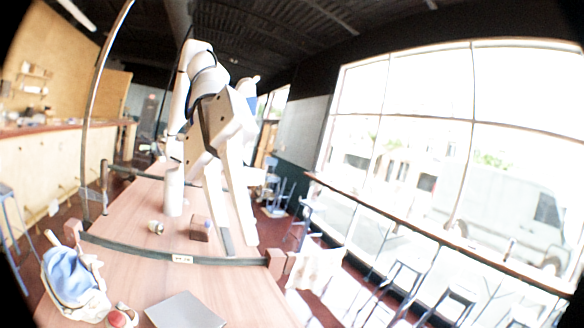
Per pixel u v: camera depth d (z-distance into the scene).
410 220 1.642
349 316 1.374
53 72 1.103
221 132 0.188
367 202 2.104
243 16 3.425
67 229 0.218
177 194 0.689
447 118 1.636
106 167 0.431
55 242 0.114
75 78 2.089
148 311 0.217
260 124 7.684
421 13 1.873
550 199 1.238
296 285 0.659
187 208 0.810
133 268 0.318
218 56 6.184
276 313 0.377
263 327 0.319
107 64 5.616
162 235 0.528
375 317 1.354
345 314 1.402
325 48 4.255
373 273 2.075
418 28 1.959
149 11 2.811
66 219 0.918
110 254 0.305
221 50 5.524
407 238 3.874
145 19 3.159
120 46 4.795
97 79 0.352
